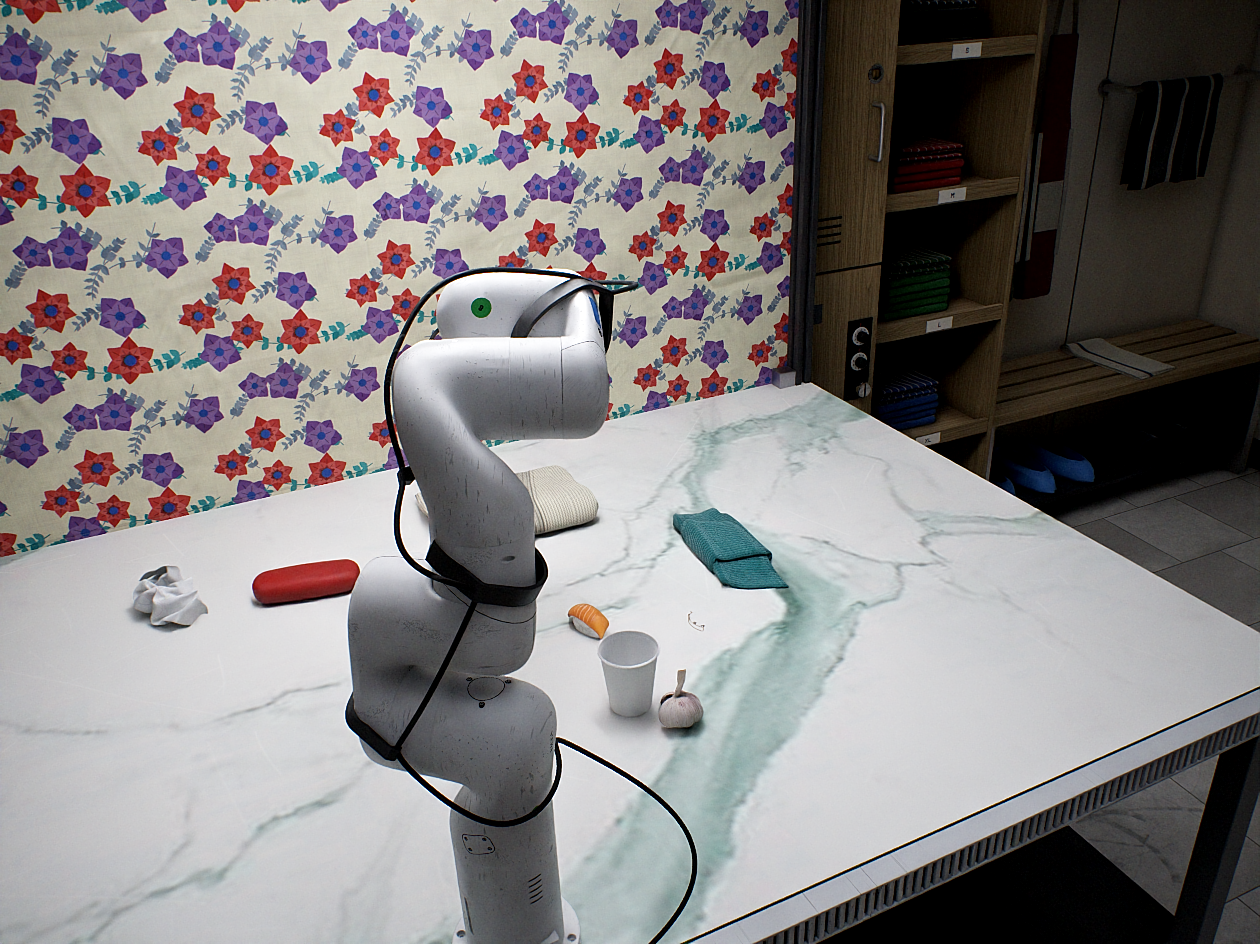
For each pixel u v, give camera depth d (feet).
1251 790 4.870
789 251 7.252
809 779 4.033
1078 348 11.004
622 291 3.226
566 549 5.633
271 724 4.429
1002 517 5.782
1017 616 4.944
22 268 5.266
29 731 4.441
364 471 6.506
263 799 4.035
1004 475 10.518
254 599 5.297
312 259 5.869
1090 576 5.228
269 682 4.686
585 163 6.352
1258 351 10.878
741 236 7.035
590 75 6.153
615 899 3.557
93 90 5.103
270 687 4.653
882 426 6.906
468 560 2.694
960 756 4.118
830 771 4.068
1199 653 4.647
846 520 5.811
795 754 4.159
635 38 6.184
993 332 9.069
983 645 4.752
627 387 7.107
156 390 5.777
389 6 5.534
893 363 9.759
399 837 3.839
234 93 5.375
